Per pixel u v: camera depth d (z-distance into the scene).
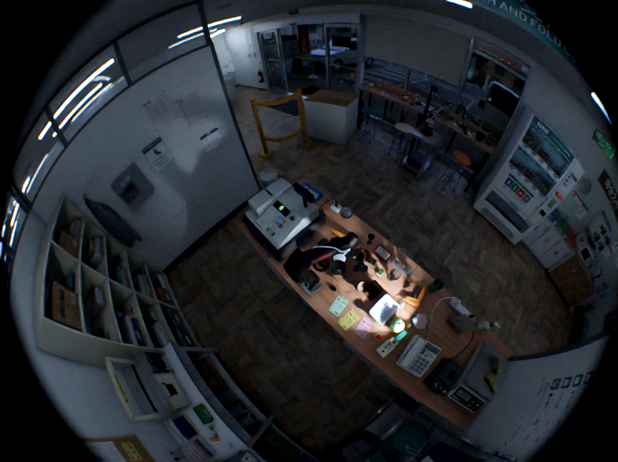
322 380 1.520
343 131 2.988
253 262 2.201
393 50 2.113
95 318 0.733
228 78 4.305
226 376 1.401
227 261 2.222
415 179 2.747
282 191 1.240
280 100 2.262
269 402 1.401
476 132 2.046
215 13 1.131
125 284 1.188
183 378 0.889
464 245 2.124
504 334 1.429
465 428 0.506
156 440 0.428
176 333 1.493
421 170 2.565
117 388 0.426
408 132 2.425
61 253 0.478
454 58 1.515
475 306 1.706
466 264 1.990
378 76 5.910
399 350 0.894
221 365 1.465
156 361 0.837
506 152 1.606
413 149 2.835
